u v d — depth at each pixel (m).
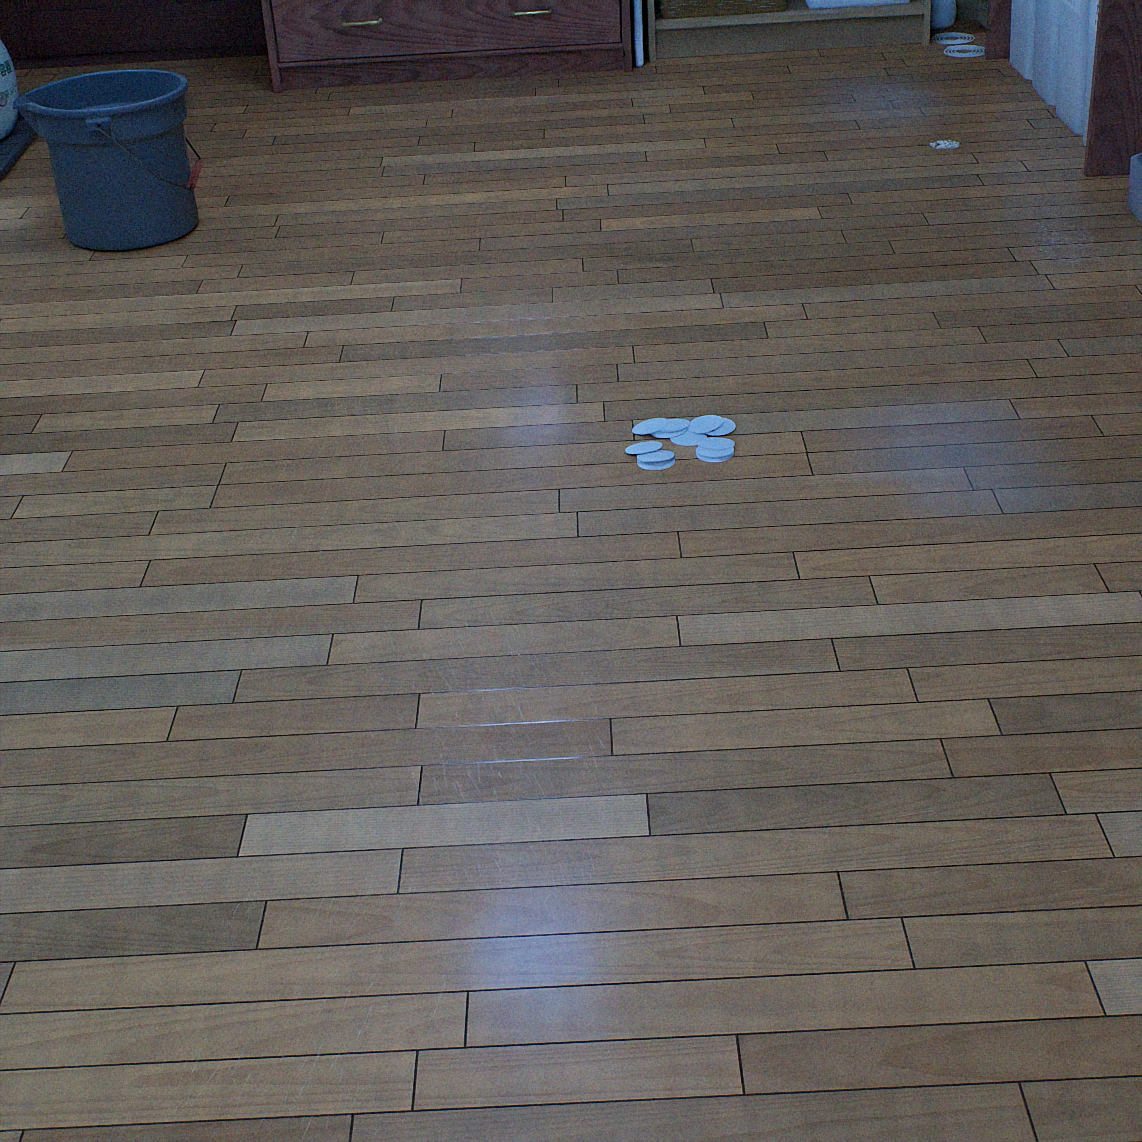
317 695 2.194
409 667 2.237
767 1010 1.684
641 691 2.162
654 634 2.273
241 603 2.399
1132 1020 1.647
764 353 3.028
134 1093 1.638
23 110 3.580
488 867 1.890
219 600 2.409
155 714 2.178
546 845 1.917
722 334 3.110
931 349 3.003
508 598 2.371
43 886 1.904
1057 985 1.692
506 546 2.494
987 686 2.130
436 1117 1.592
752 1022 1.672
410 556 2.485
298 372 3.070
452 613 2.345
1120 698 2.093
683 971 1.736
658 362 3.020
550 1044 1.662
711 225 3.603
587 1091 1.609
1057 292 3.191
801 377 2.934
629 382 2.955
